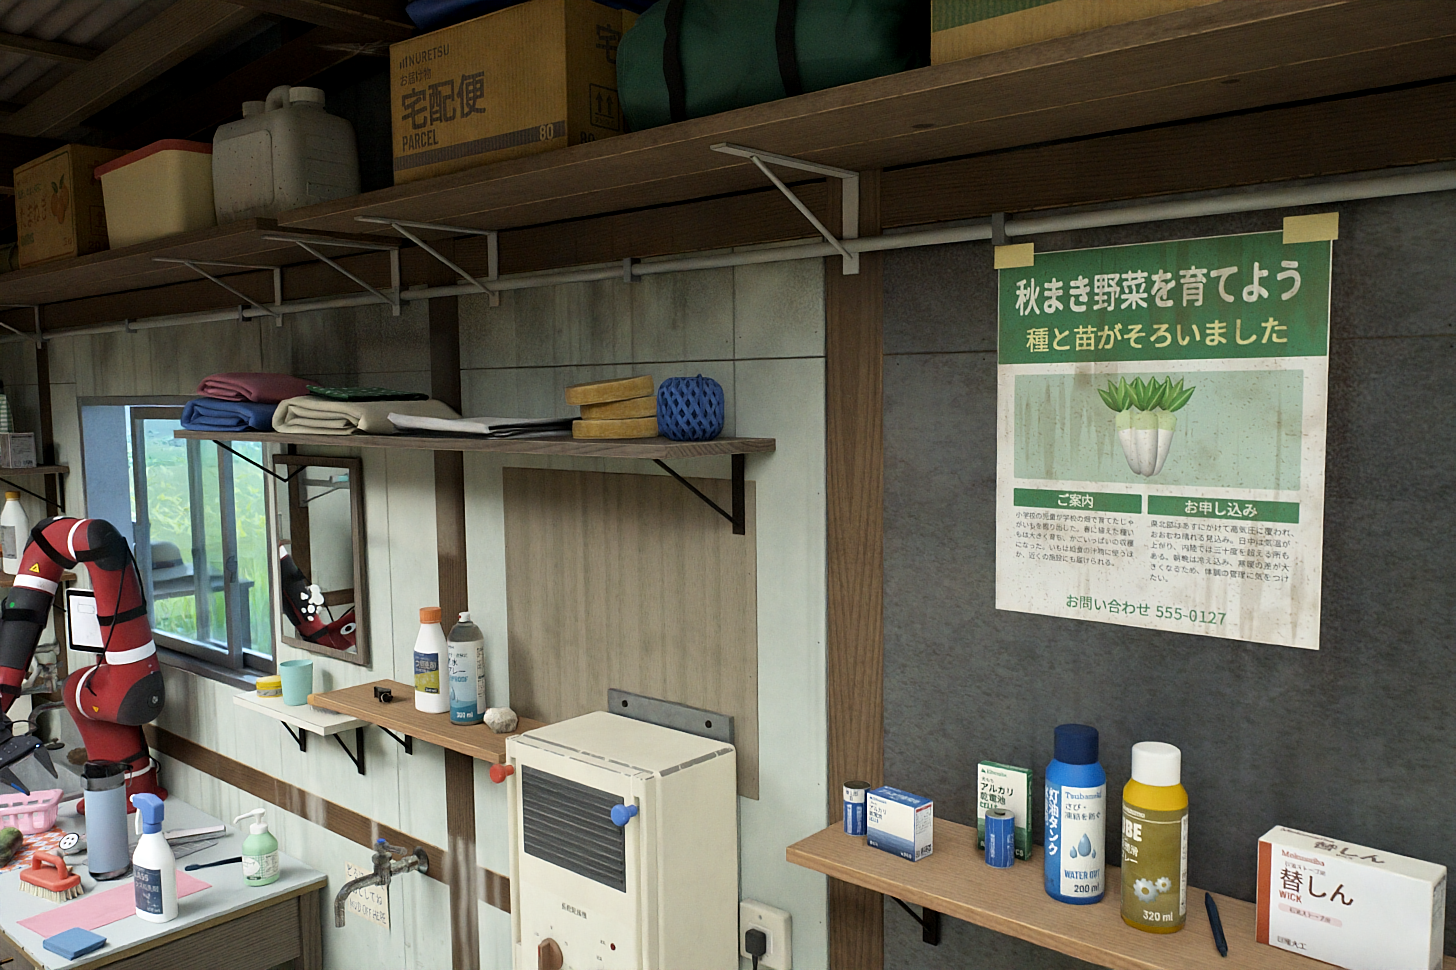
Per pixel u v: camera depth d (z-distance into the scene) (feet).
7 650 8.690
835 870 4.402
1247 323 3.888
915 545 4.840
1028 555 4.485
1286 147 3.775
